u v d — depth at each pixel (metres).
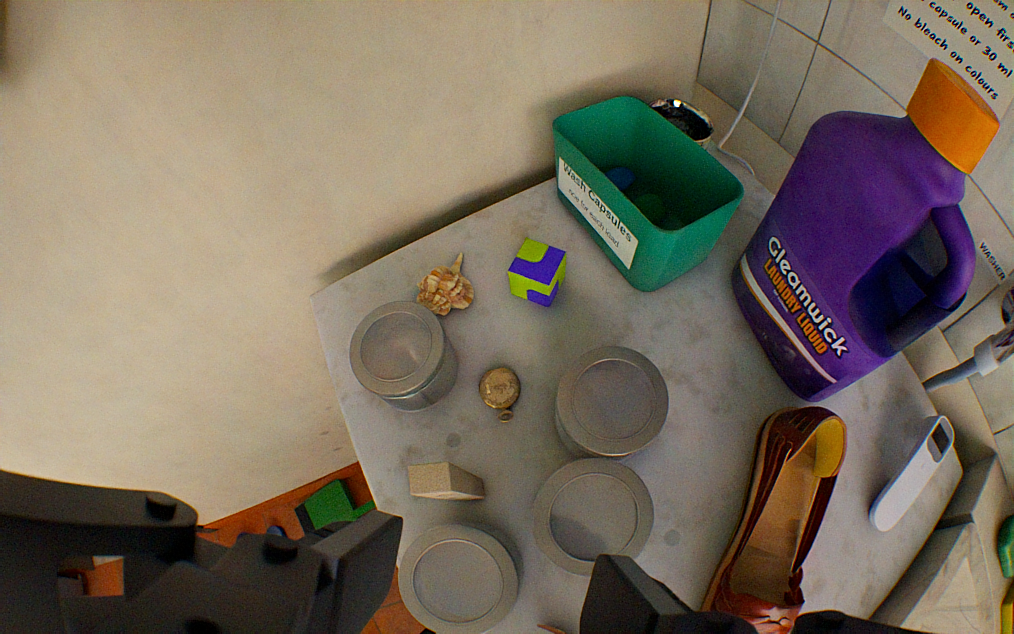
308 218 0.394
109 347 0.354
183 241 0.328
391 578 0.078
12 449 0.322
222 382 0.523
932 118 0.101
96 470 0.504
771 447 0.250
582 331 0.355
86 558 0.922
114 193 0.246
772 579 0.213
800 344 0.260
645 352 0.337
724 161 0.438
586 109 0.361
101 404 0.406
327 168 0.360
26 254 0.209
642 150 0.398
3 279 0.199
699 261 0.358
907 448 0.234
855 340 0.202
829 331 0.224
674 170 0.366
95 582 0.903
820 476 0.229
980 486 0.157
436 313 0.365
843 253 0.193
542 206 0.432
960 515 0.164
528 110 0.416
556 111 0.433
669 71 0.448
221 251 0.364
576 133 0.381
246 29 0.220
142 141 0.233
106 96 0.185
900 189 0.139
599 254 0.392
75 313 0.292
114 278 0.302
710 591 0.223
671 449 0.292
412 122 0.366
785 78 0.335
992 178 0.134
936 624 0.135
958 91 0.076
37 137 0.158
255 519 1.074
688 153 0.335
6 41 0.083
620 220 0.321
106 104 0.189
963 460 0.218
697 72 0.468
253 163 0.313
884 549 0.195
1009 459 0.135
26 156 0.159
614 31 0.367
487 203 0.509
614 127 0.396
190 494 0.772
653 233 0.284
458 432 0.325
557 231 0.413
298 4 0.226
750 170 0.431
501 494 0.295
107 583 0.910
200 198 0.307
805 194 0.214
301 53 0.260
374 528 0.068
